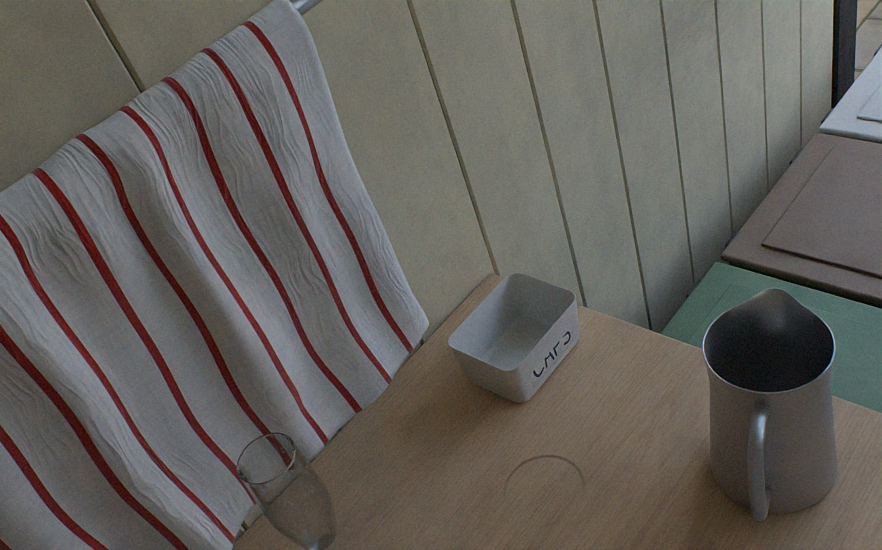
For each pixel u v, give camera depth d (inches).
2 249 22.04
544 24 41.38
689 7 50.92
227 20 28.91
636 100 49.57
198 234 26.04
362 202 30.91
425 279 40.37
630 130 50.05
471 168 40.49
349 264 31.54
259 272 28.62
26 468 24.38
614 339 38.16
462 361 37.19
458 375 39.15
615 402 35.70
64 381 23.84
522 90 41.61
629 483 32.82
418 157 37.63
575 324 37.61
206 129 25.48
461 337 37.85
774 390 31.93
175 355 27.15
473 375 37.59
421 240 39.37
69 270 23.65
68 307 24.03
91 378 24.78
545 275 47.87
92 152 23.28
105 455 25.48
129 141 23.70
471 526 33.35
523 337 39.58
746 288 52.97
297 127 27.47
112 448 25.51
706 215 60.99
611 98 47.68
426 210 39.02
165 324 26.60
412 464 36.26
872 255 52.13
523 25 40.26
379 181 36.31
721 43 55.17
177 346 27.16
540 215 45.81
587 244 50.21
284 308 29.90
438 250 40.46
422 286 40.36
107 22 25.98
